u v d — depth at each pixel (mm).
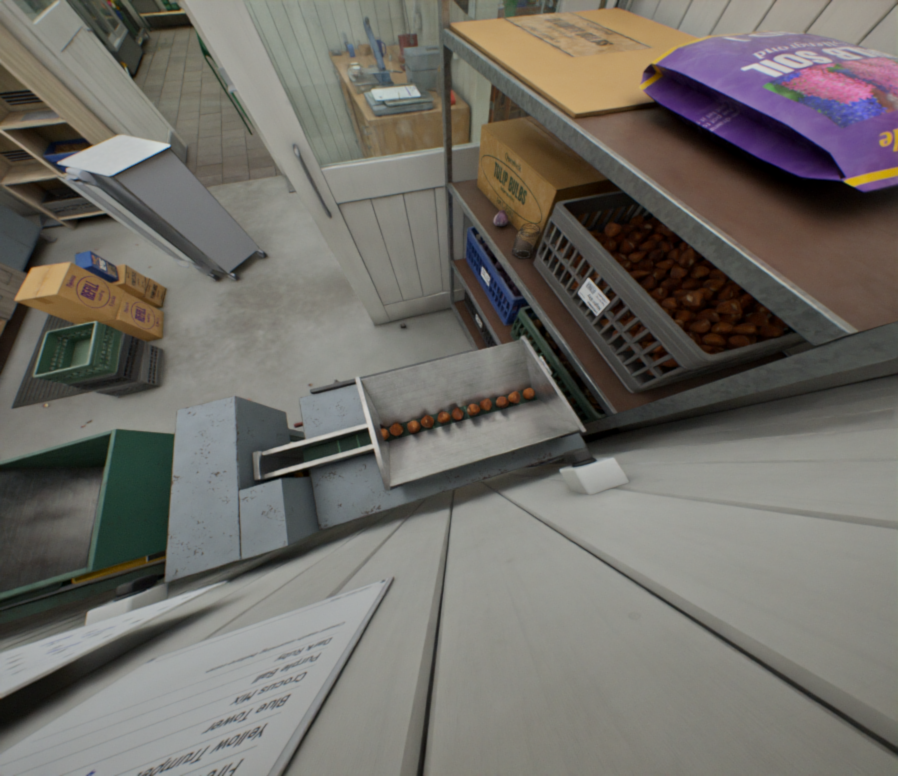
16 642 532
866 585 96
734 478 244
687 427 772
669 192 350
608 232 700
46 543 579
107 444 600
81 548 623
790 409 539
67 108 1974
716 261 322
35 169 2235
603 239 731
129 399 1752
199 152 3221
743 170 376
